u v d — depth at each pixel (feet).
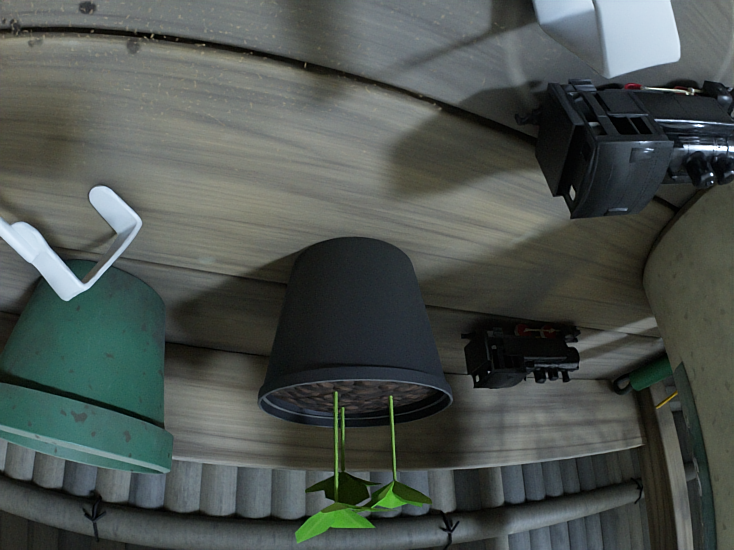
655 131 0.306
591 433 1.283
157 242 0.627
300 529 0.455
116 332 0.617
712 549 0.406
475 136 0.471
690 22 0.301
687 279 0.553
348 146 0.483
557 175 0.384
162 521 1.243
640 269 0.744
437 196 0.563
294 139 0.470
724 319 0.466
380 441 1.035
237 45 0.361
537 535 1.729
